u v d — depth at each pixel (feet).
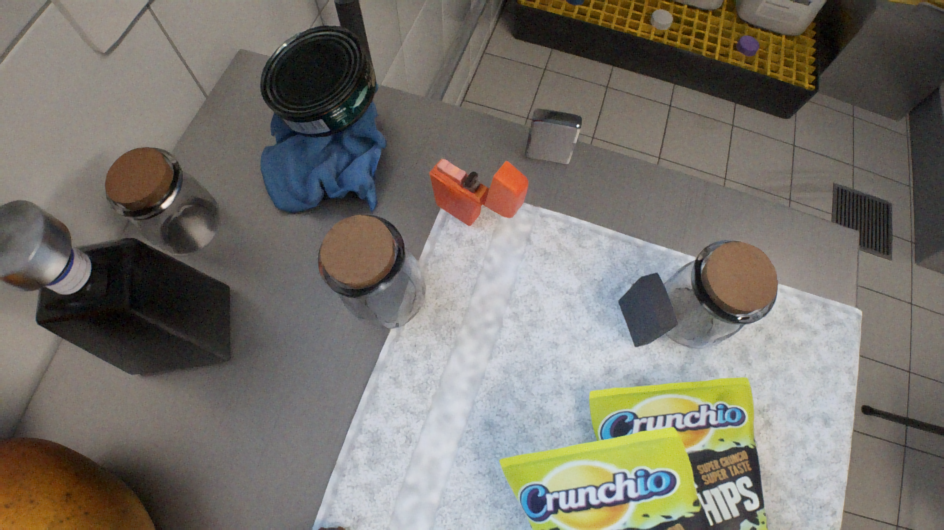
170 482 1.126
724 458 1.006
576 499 0.875
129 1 1.109
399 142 1.468
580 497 0.870
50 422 1.168
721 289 1.003
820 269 1.330
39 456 0.901
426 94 3.852
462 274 1.307
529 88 5.205
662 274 1.309
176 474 1.133
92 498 0.893
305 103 1.230
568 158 1.407
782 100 4.878
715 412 1.055
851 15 4.620
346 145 1.394
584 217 1.383
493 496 1.114
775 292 0.997
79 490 0.886
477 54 5.111
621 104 5.142
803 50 4.921
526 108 5.111
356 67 1.237
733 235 1.366
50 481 0.864
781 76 4.718
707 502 0.975
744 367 1.219
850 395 1.189
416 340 1.243
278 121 1.425
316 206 1.374
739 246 1.037
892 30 4.285
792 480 1.119
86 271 0.849
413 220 1.377
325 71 1.257
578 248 1.335
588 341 1.244
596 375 1.214
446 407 1.185
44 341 1.204
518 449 1.151
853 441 3.921
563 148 1.369
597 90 5.205
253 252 1.341
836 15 4.956
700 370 1.217
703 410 1.061
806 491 1.107
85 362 1.226
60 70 1.032
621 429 1.082
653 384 1.205
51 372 1.214
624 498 0.827
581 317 1.266
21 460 0.874
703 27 5.000
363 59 1.230
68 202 1.166
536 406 1.187
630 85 5.236
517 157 1.451
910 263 4.515
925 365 4.148
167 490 1.119
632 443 0.833
